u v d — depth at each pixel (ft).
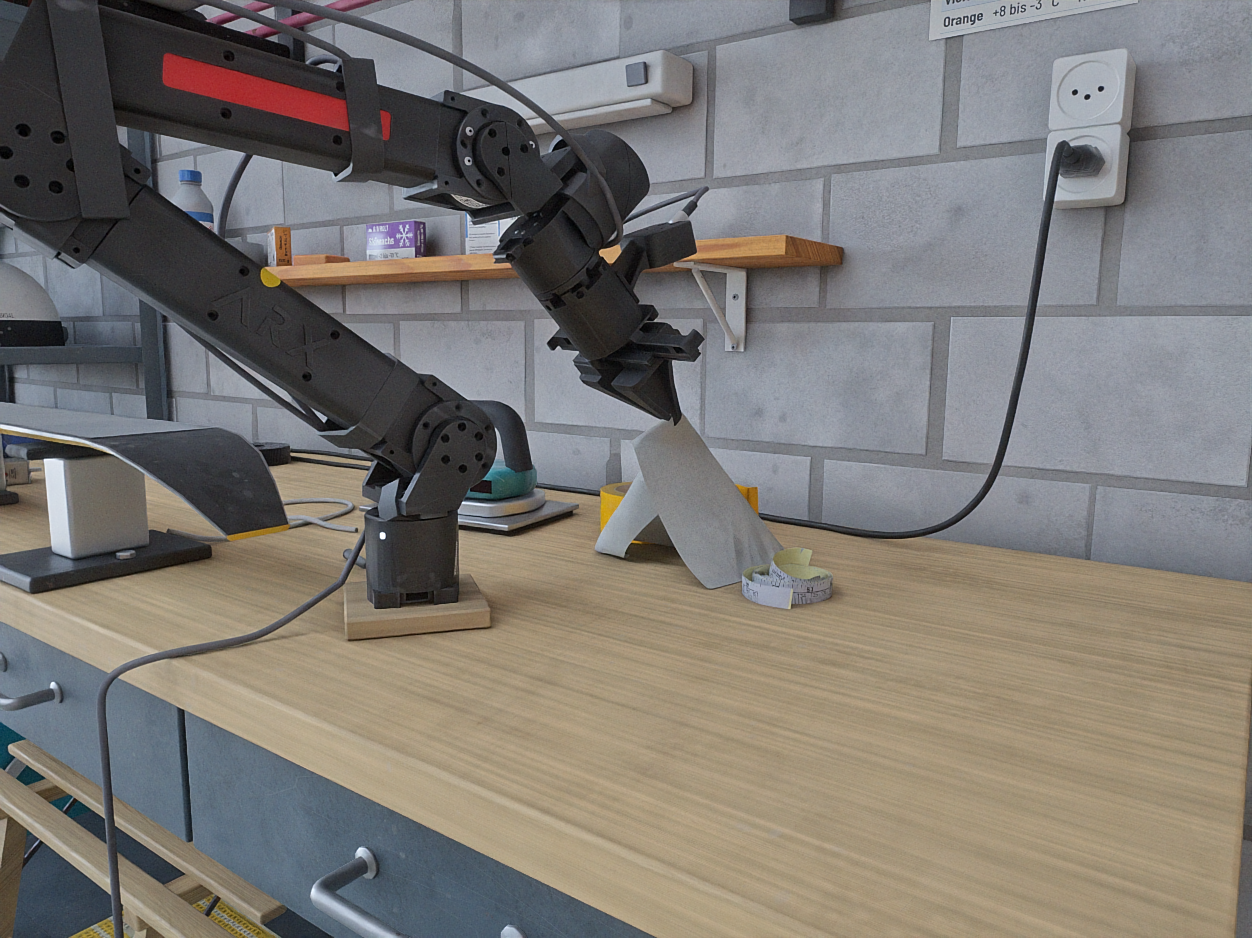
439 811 1.281
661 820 1.153
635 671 1.663
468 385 4.030
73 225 1.445
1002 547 2.746
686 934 1.040
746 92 3.073
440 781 1.272
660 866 1.056
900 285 2.838
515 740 1.375
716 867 1.052
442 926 1.487
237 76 1.578
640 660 1.719
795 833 1.125
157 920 2.994
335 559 2.462
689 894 1.031
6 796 3.762
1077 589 2.238
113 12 1.462
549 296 2.058
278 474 3.920
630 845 1.095
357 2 3.865
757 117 3.059
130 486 2.361
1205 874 1.047
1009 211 2.626
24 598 2.097
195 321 1.594
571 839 1.132
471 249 3.514
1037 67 2.539
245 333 1.636
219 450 2.090
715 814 1.168
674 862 1.061
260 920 3.040
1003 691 1.585
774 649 1.787
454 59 1.517
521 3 3.605
